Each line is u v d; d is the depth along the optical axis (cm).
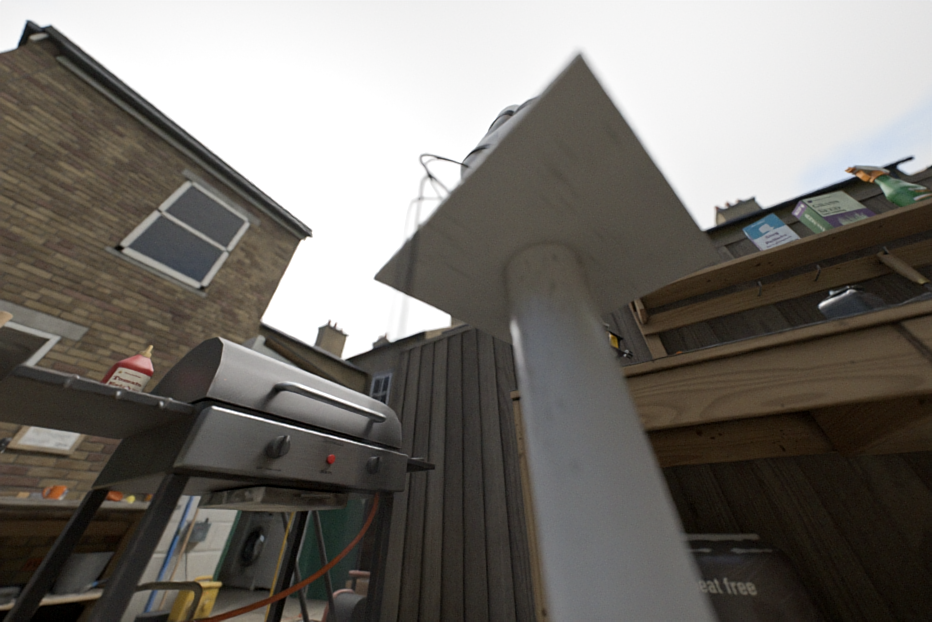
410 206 31.5
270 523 430.2
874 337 45.2
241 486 66.0
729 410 49.4
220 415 56.9
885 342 44.4
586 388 25.1
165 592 247.0
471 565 105.1
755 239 99.3
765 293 96.6
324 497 69.9
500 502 110.6
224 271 428.5
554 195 31.6
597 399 24.5
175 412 56.2
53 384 45.4
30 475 245.6
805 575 68.9
